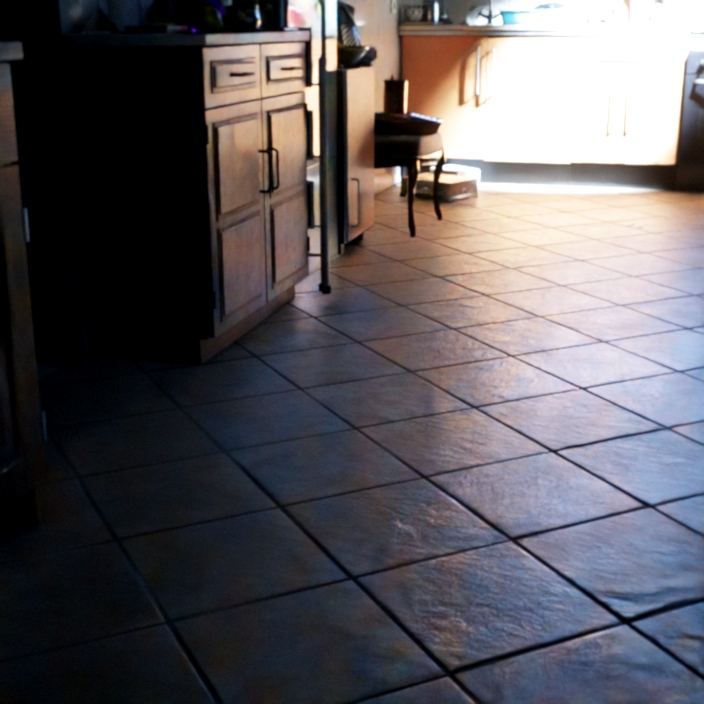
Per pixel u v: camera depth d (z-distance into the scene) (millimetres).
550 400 2828
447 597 1864
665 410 2751
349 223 4549
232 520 2156
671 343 3320
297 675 1644
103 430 2635
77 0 3026
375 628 1770
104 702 1581
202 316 3074
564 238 4926
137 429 2641
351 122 4468
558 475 2361
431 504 2223
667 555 2006
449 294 3928
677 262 4428
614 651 1702
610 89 6202
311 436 2595
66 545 2056
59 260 3048
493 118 6425
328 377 3019
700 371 3054
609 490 2285
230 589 1894
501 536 2084
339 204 4522
